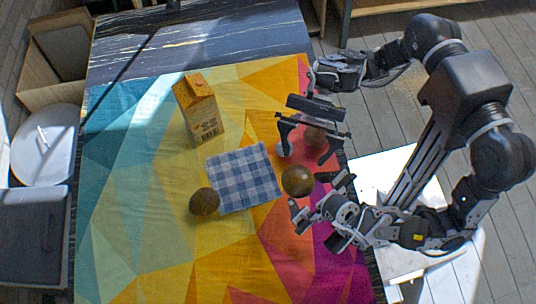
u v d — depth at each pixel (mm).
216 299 848
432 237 676
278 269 892
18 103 1589
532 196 1696
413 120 2027
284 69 1288
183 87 993
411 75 2217
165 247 932
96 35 1433
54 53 1805
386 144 1945
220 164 1075
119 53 1366
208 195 939
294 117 857
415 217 664
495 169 586
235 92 1237
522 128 1948
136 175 1063
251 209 994
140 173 1067
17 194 1169
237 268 896
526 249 1532
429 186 1310
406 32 821
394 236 641
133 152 1110
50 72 1876
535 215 1631
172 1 1464
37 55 1756
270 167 1063
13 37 1618
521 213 1648
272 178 1043
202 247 932
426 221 674
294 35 1385
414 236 660
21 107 1611
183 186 1040
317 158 1081
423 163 903
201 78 1019
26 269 1004
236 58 1328
